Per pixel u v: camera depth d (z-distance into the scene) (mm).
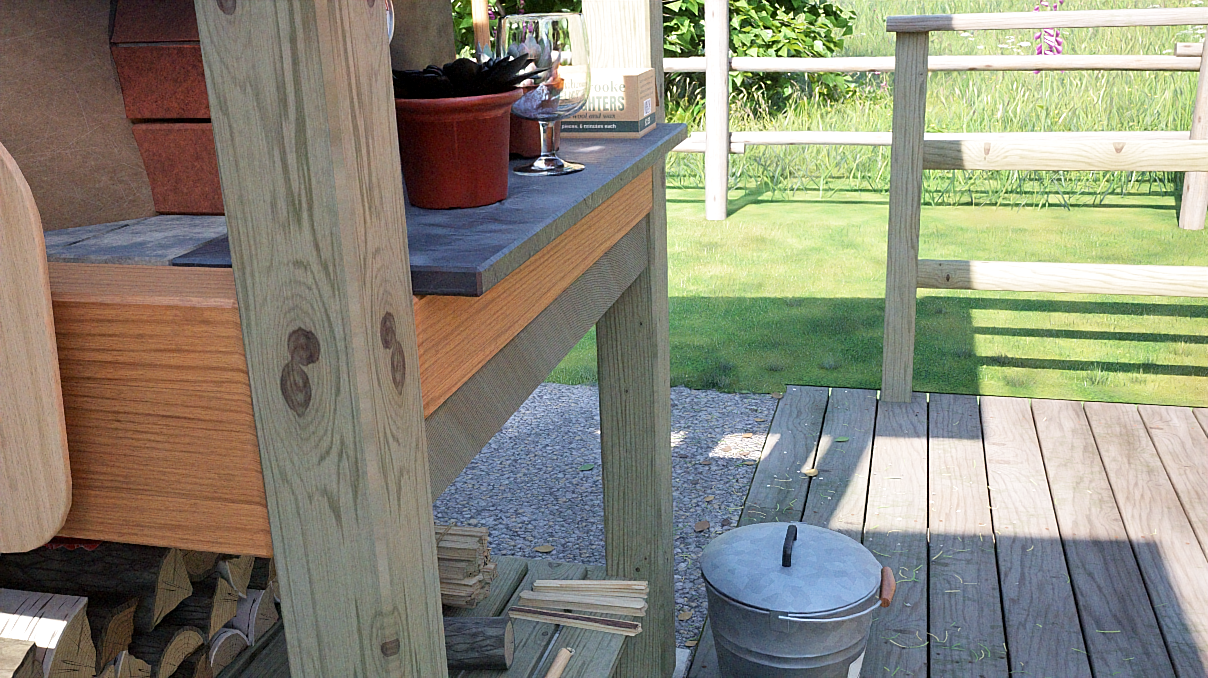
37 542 814
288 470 790
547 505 2470
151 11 1006
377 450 775
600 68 1516
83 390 820
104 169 1003
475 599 1677
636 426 1666
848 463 2616
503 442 2809
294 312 749
